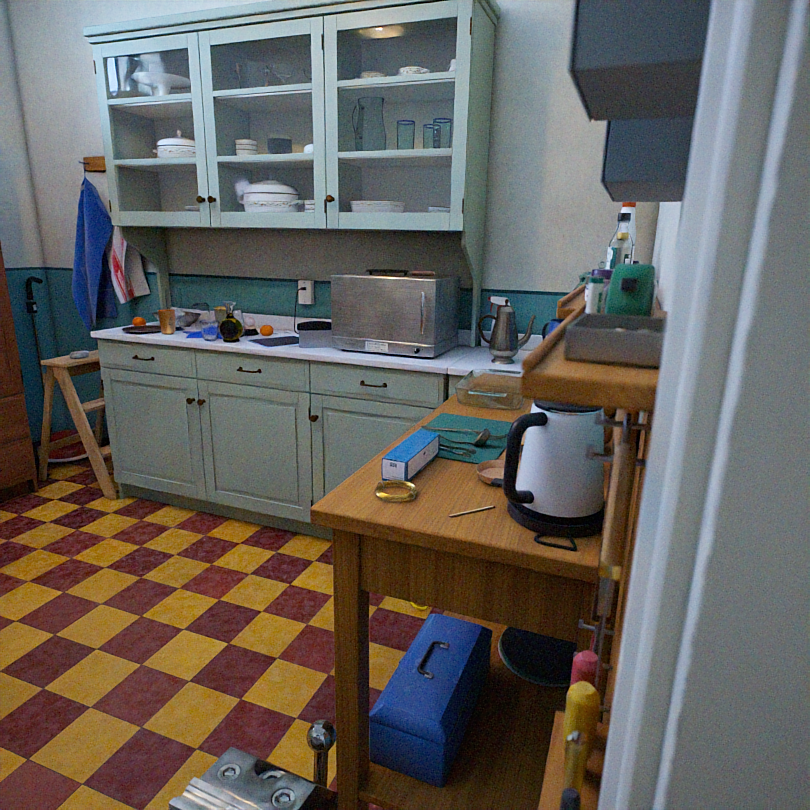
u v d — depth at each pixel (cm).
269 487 270.7
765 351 24.3
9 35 322.2
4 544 263.0
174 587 233.7
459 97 214.5
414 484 118.8
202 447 279.4
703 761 29.8
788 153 22.3
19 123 332.8
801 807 28.5
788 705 27.5
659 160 57.6
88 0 299.7
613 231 237.9
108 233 326.8
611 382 35.5
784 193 22.7
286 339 271.5
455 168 221.2
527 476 101.6
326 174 240.5
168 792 147.5
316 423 252.2
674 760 30.3
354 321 241.0
